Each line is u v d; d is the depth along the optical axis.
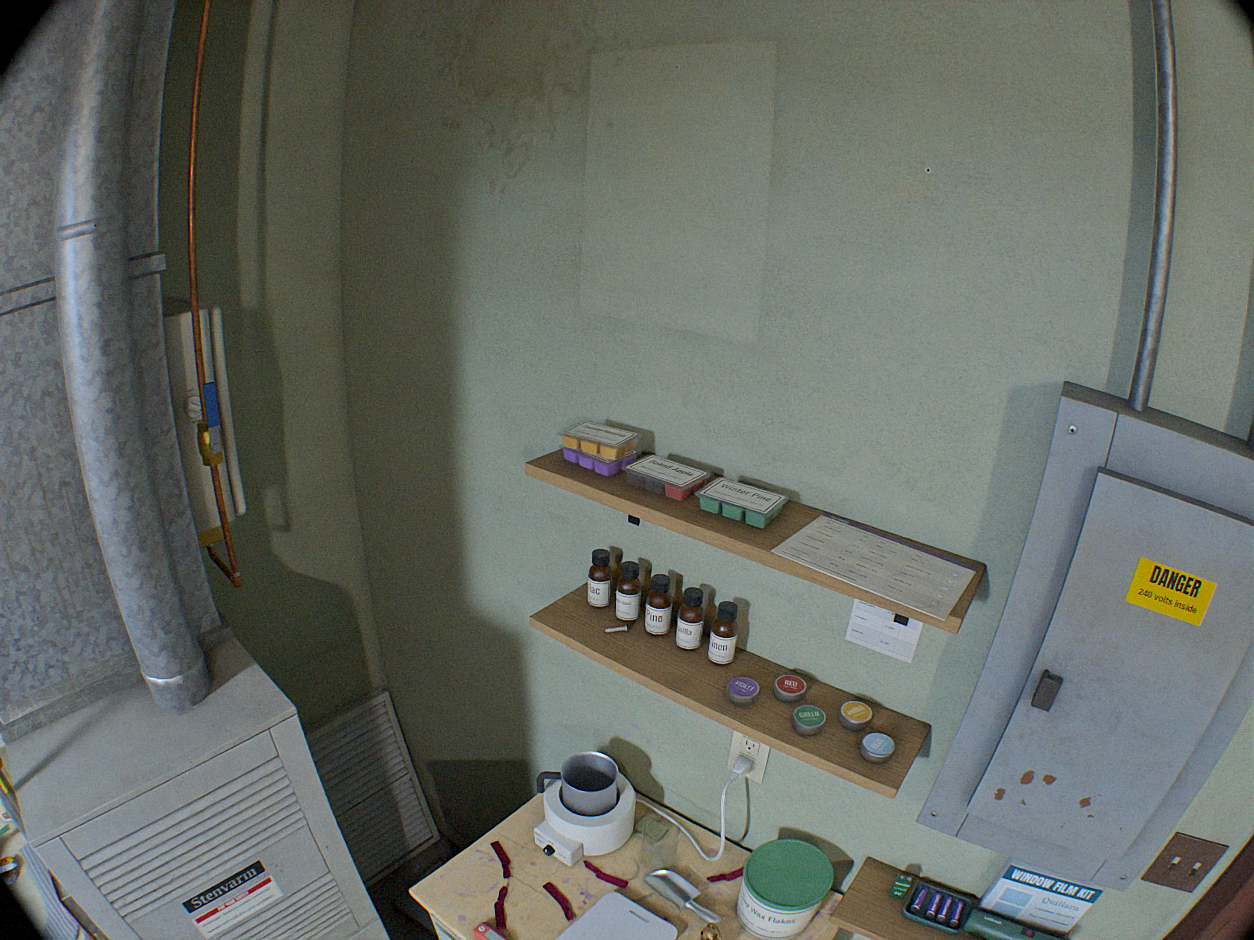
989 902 0.820
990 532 0.751
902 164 0.688
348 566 1.671
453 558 1.437
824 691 0.937
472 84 1.033
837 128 0.719
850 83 0.689
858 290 0.772
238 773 0.724
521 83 0.972
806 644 0.959
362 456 1.566
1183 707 0.528
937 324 0.725
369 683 1.817
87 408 0.565
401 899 1.718
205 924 0.680
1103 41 0.487
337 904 0.910
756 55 0.743
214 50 0.961
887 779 0.771
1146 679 0.554
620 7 0.826
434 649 1.617
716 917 0.970
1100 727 0.598
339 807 1.708
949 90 0.622
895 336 0.761
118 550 0.634
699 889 1.058
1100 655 0.586
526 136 0.998
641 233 0.929
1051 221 0.605
